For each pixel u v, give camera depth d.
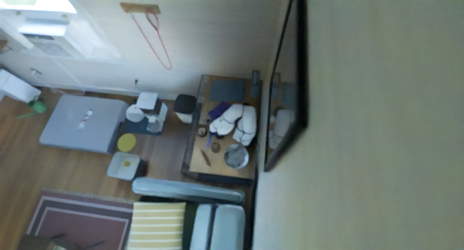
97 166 2.244
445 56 0.124
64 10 1.532
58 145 2.202
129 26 1.495
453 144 0.113
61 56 1.836
